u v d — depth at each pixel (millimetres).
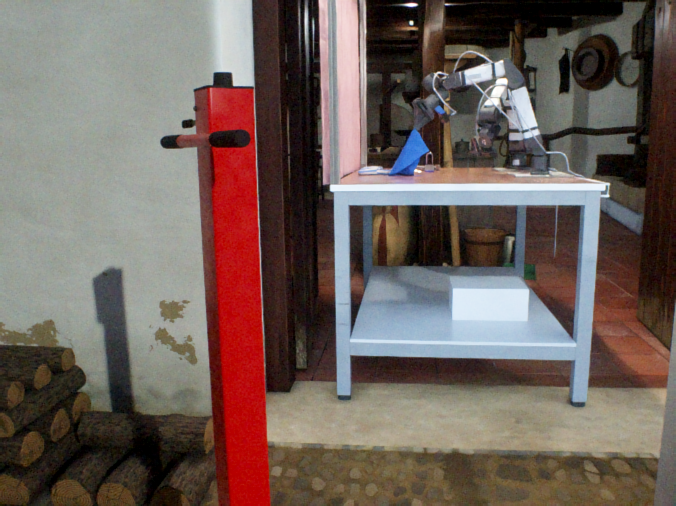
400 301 2642
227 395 858
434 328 2248
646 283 2943
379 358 2612
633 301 3448
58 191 1820
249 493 901
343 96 2585
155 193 1785
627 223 6349
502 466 1713
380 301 2647
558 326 2241
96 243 1837
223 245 822
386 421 2014
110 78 1739
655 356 2557
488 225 4795
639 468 1675
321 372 2463
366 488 1618
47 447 1676
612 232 6081
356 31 3159
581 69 8688
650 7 7096
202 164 828
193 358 1869
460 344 2097
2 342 1939
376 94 13381
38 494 1583
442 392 2241
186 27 1686
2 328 1930
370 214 3326
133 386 1912
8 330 1928
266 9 2019
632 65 8106
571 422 1972
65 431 1731
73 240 1844
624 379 2318
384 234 4013
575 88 9093
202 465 1601
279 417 2057
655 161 2835
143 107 1743
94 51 1730
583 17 8783
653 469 1667
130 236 1819
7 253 1878
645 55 7161
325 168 2070
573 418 2001
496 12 8289
